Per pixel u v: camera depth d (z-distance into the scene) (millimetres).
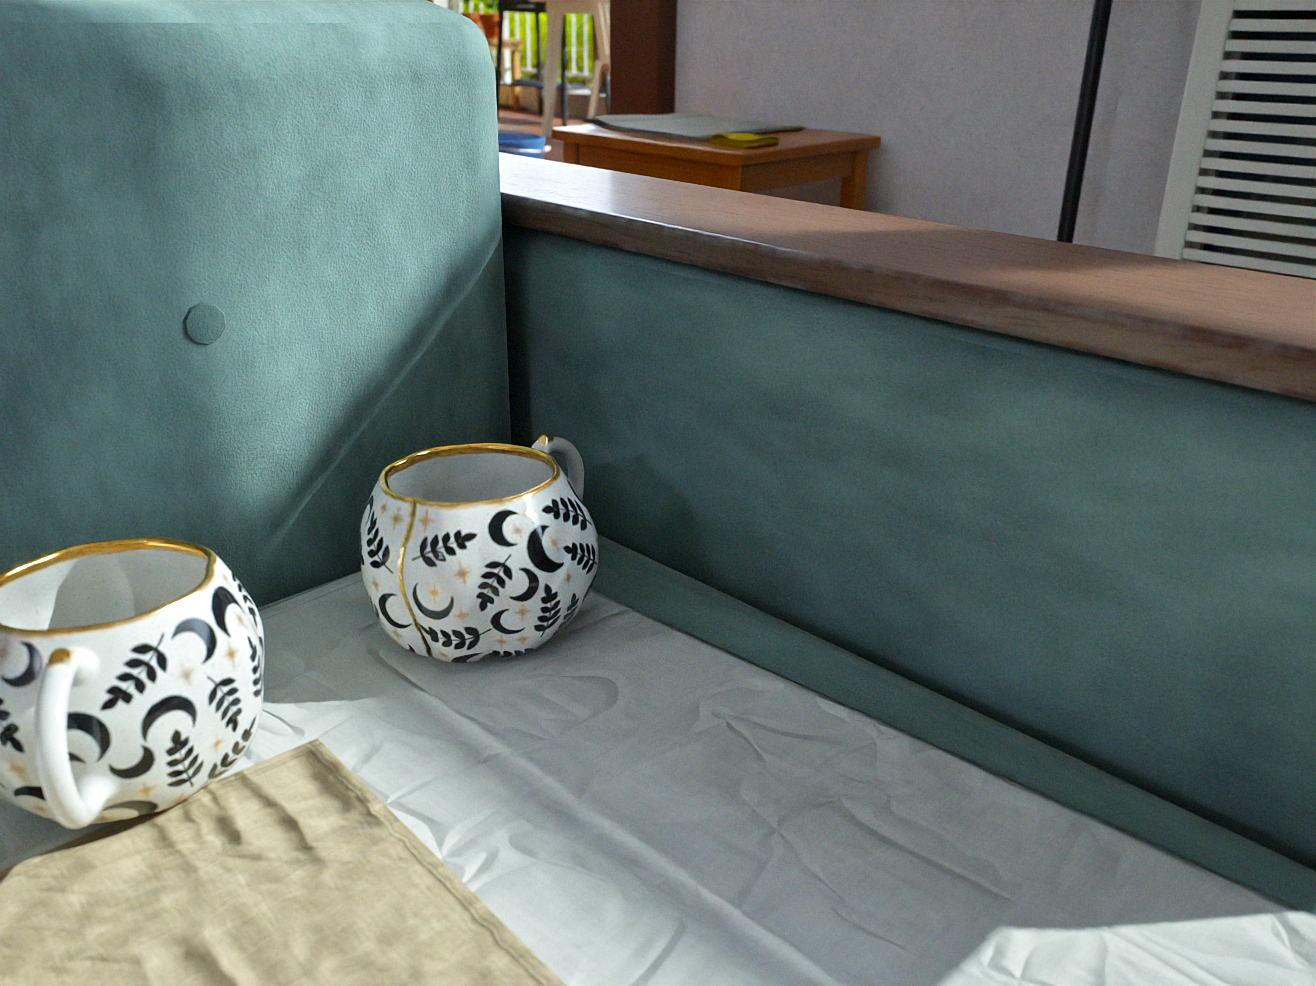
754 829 478
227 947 416
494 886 446
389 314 698
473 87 695
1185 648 521
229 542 666
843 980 406
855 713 558
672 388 714
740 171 1734
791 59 2086
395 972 406
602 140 1905
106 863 455
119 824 476
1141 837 482
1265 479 476
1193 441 494
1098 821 488
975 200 1903
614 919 431
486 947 417
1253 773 515
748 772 512
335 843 466
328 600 653
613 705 559
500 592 551
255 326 639
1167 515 510
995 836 477
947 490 589
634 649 608
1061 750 583
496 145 728
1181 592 515
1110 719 558
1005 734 552
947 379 573
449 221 709
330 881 447
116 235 573
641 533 775
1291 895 453
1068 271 569
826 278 598
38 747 400
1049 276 558
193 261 604
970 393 564
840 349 615
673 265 705
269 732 537
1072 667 565
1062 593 558
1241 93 1319
